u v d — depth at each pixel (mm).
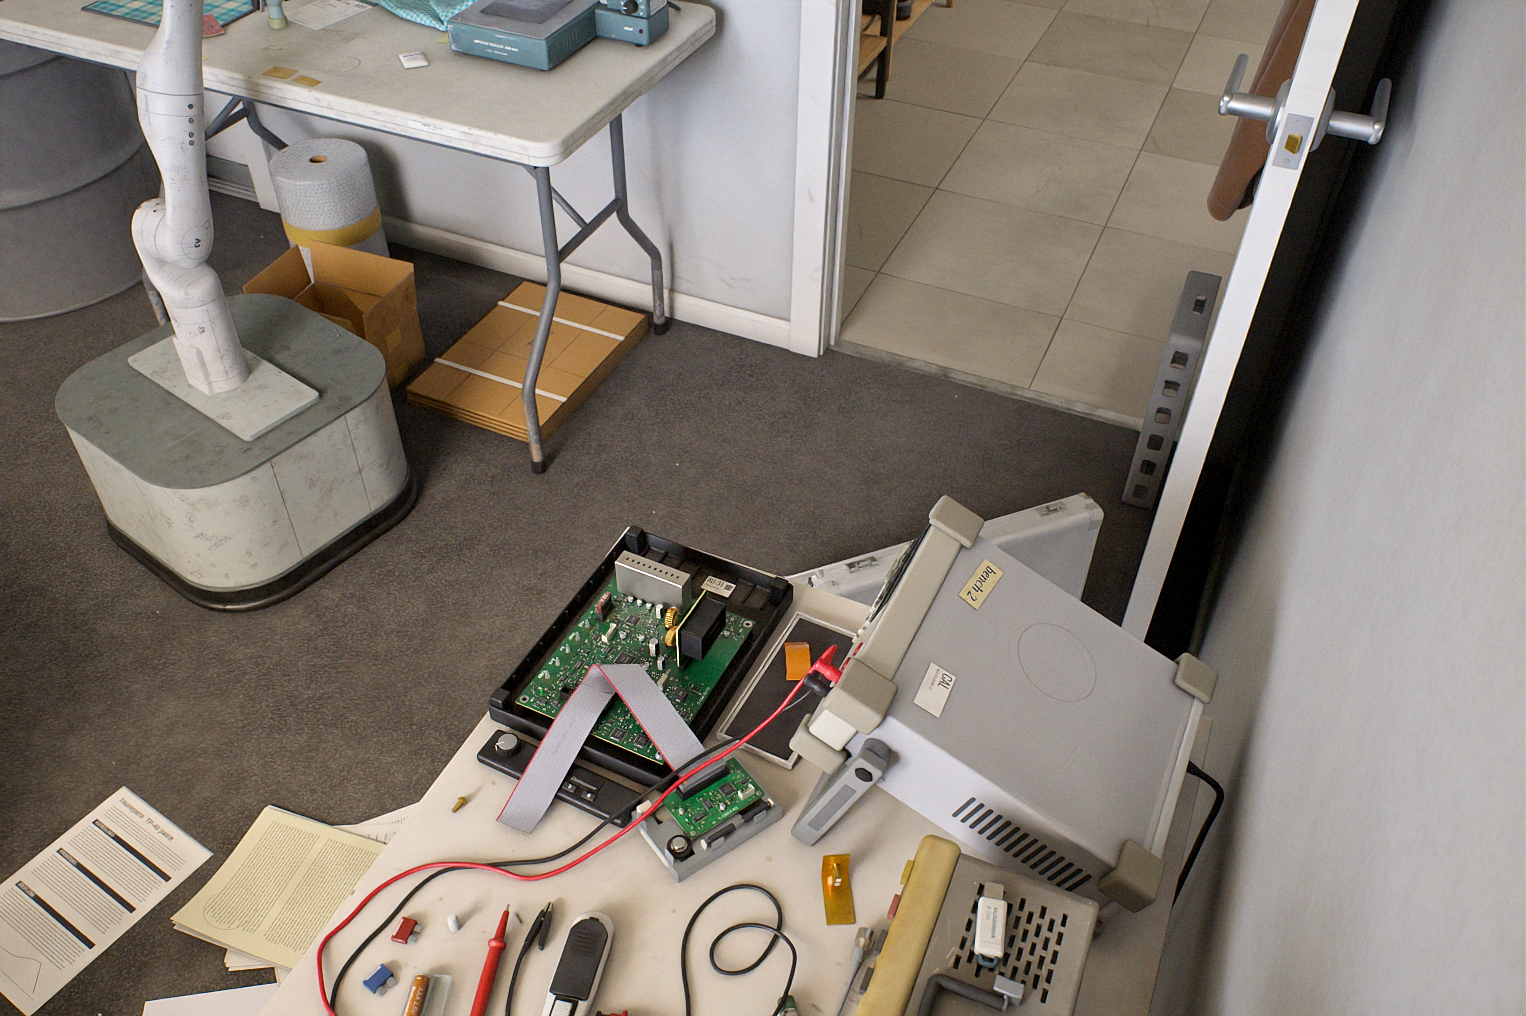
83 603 2196
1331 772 700
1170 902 994
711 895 993
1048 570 1878
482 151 1959
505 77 2076
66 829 1864
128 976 1699
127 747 1974
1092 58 3953
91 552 2288
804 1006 928
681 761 1050
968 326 2858
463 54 2140
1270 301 2245
